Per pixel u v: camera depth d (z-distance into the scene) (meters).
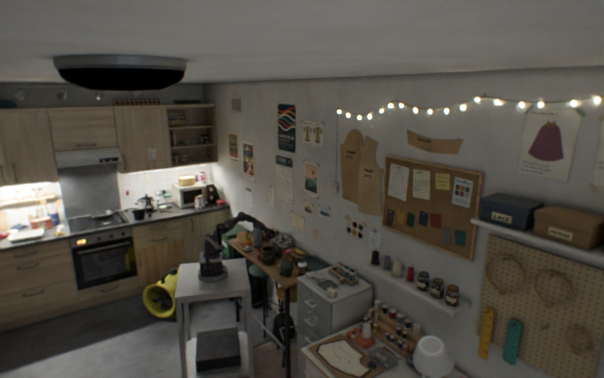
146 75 0.963
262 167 3.896
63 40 0.646
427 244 2.247
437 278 2.129
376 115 2.465
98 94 2.910
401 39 0.659
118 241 4.140
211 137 4.916
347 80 2.646
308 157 3.180
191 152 4.982
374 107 2.470
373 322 2.570
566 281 1.616
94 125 4.021
